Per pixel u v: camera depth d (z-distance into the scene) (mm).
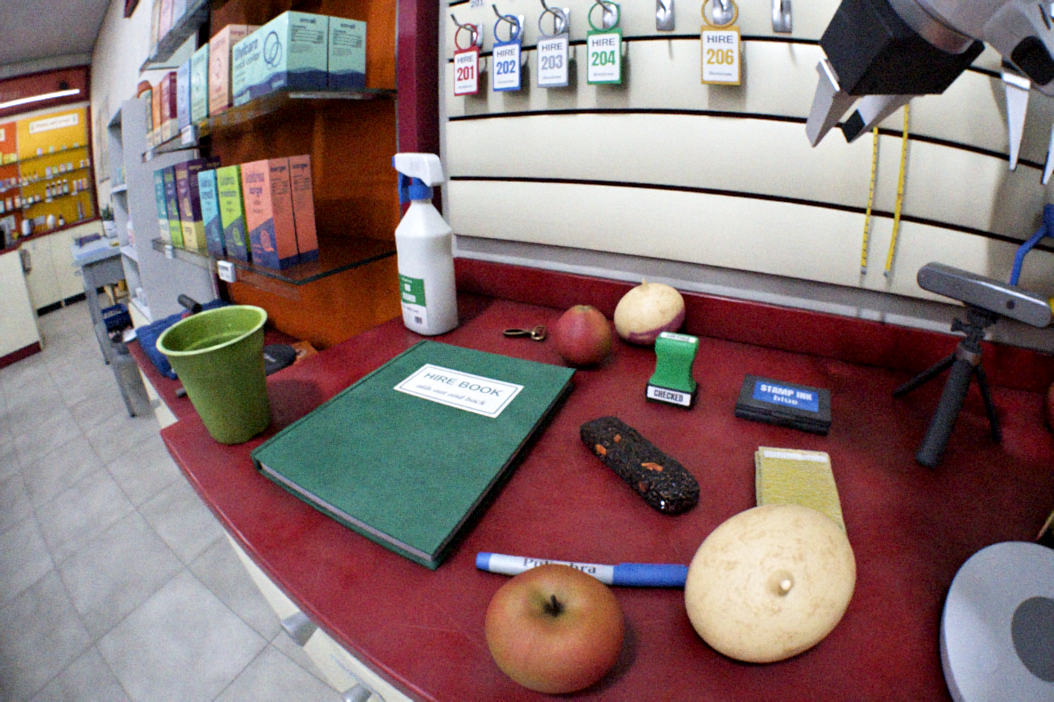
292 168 629
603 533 286
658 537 280
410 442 351
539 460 365
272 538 253
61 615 517
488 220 714
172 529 1031
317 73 559
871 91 222
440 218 583
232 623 788
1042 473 243
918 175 406
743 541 191
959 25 138
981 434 327
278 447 325
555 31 565
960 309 431
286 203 633
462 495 295
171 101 791
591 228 634
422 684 171
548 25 569
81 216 3248
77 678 379
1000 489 248
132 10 1622
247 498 286
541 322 658
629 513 304
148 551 907
